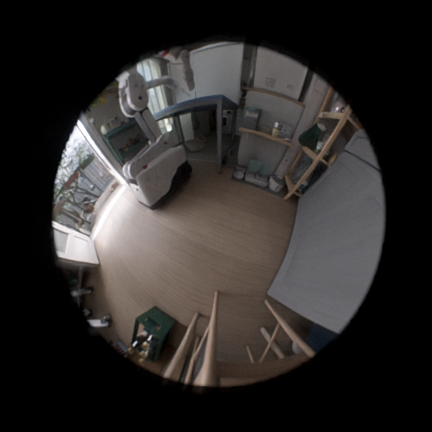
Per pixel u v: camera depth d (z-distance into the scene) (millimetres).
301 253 271
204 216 659
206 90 426
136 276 390
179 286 408
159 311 276
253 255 514
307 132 283
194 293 393
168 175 576
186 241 562
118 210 699
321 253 161
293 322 202
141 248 509
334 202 169
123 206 729
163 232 588
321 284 95
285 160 655
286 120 351
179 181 710
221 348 168
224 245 552
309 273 165
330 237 148
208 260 504
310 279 145
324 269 115
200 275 455
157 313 251
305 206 432
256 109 336
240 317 306
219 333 244
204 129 1731
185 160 668
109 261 381
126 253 465
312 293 101
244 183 846
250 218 650
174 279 429
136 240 536
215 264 492
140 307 266
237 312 327
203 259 506
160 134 441
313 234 253
